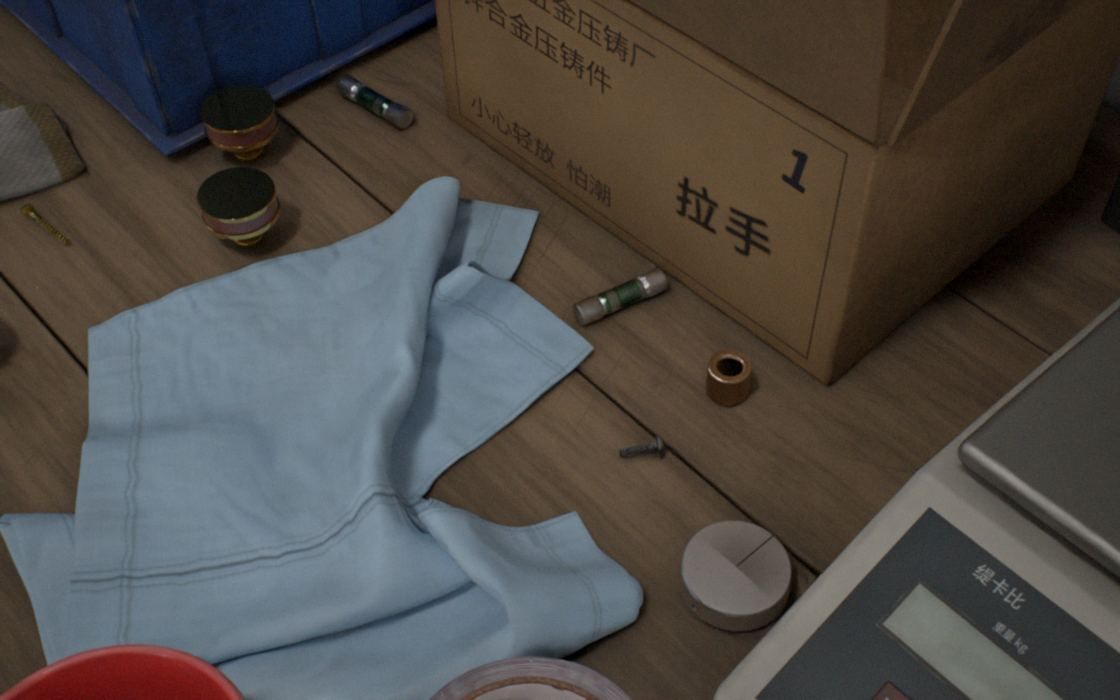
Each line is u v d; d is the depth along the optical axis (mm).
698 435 673
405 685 569
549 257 754
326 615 583
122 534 621
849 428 675
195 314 725
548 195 787
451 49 782
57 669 491
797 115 593
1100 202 777
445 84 811
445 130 825
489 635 573
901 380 694
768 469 659
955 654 523
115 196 789
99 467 636
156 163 808
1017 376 695
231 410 681
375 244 748
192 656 493
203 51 783
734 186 654
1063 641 516
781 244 652
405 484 649
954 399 686
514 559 595
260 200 736
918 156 602
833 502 646
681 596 614
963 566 537
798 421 678
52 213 780
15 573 627
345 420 666
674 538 634
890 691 520
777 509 644
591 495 650
